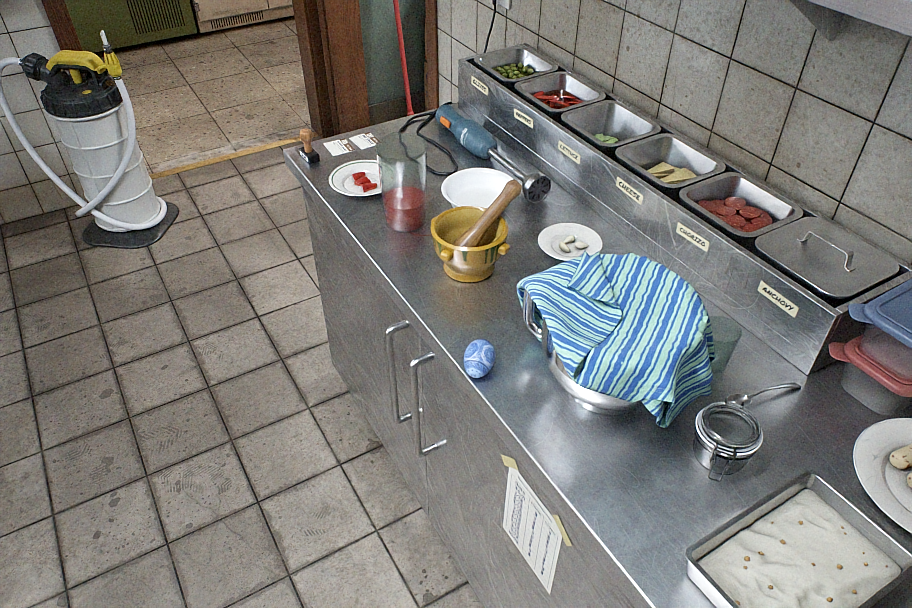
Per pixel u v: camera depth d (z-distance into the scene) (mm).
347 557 1877
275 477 2066
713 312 1253
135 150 2783
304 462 2105
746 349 1184
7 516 1980
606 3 1575
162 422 2223
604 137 1585
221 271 2787
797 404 1094
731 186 1351
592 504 965
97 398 2299
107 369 2395
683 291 1020
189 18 4495
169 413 2250
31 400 2296
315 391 2314
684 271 1306
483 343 1127
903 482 984
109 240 2909
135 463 2108
